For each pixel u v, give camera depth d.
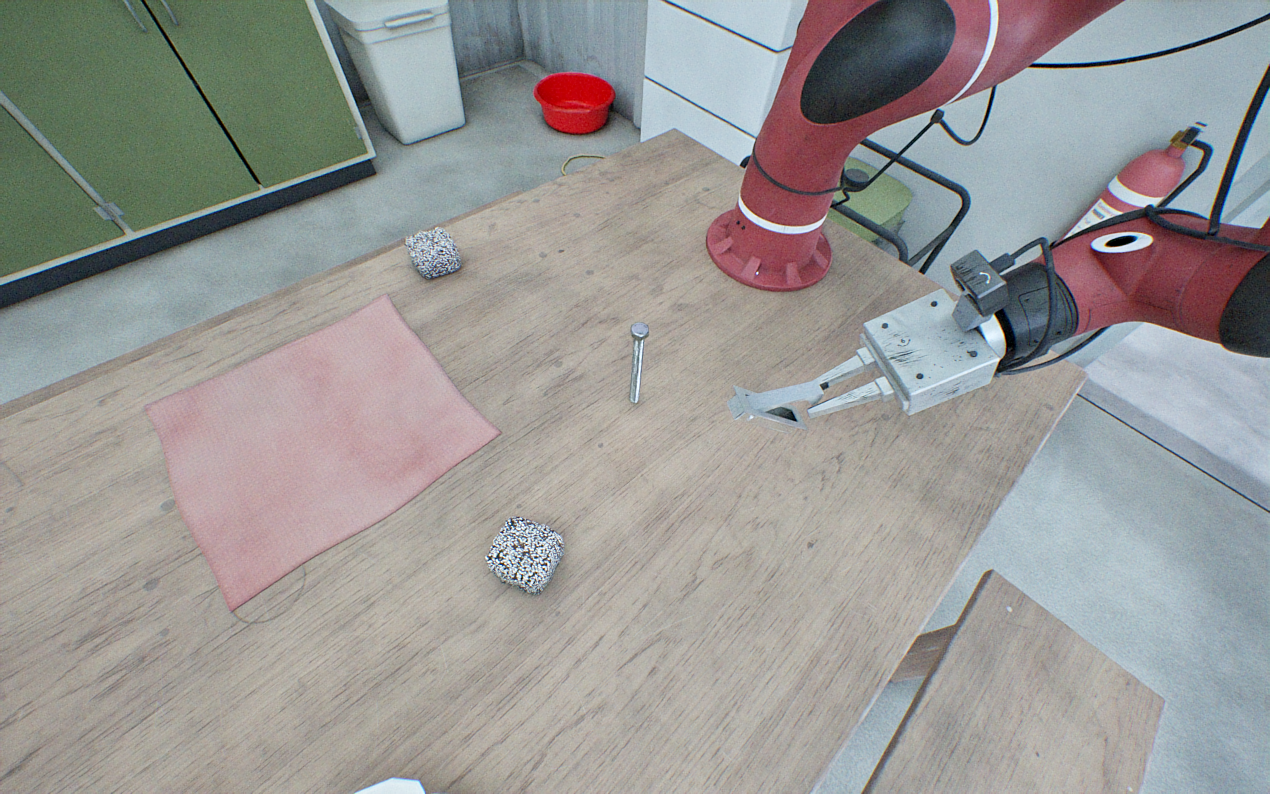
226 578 0.482
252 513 0.520
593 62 2.487
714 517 0.552
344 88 1.799
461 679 0.448
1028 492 1.448
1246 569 1.356
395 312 0.691
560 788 0.409
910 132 1.572
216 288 1.691
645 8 2.042
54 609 0.459
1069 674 0.761
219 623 0.461
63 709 0.417
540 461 0.577
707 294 0.754
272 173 1.794
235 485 0.535
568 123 2.338
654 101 2.018
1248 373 1.784
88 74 1.355
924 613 0.508
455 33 2.550
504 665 0.457
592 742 0.428
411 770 0.409
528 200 0.858
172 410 0.582
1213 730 1.129
